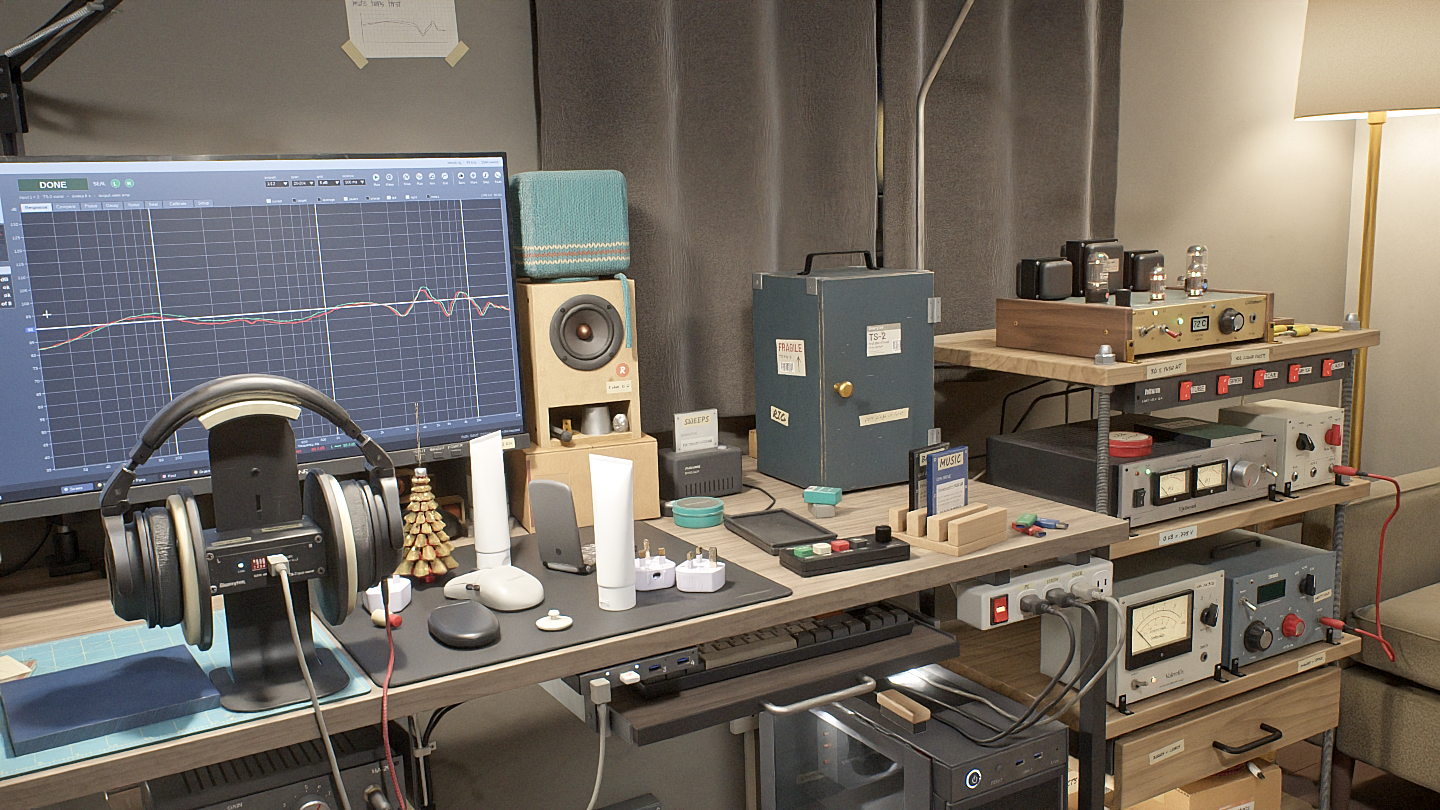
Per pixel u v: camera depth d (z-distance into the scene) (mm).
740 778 2121
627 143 1764
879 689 1769
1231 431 1832
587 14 1750
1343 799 2277
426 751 1804
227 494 1107
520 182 1538
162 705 1041
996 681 1880
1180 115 2453
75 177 1259
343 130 1639
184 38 1529
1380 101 2359
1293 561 1929
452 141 1715
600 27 1749
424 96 1687
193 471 1341
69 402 1275
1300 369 1839
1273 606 1905
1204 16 2448
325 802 1071
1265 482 1854
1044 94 2194
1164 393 1694
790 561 1391
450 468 1778
